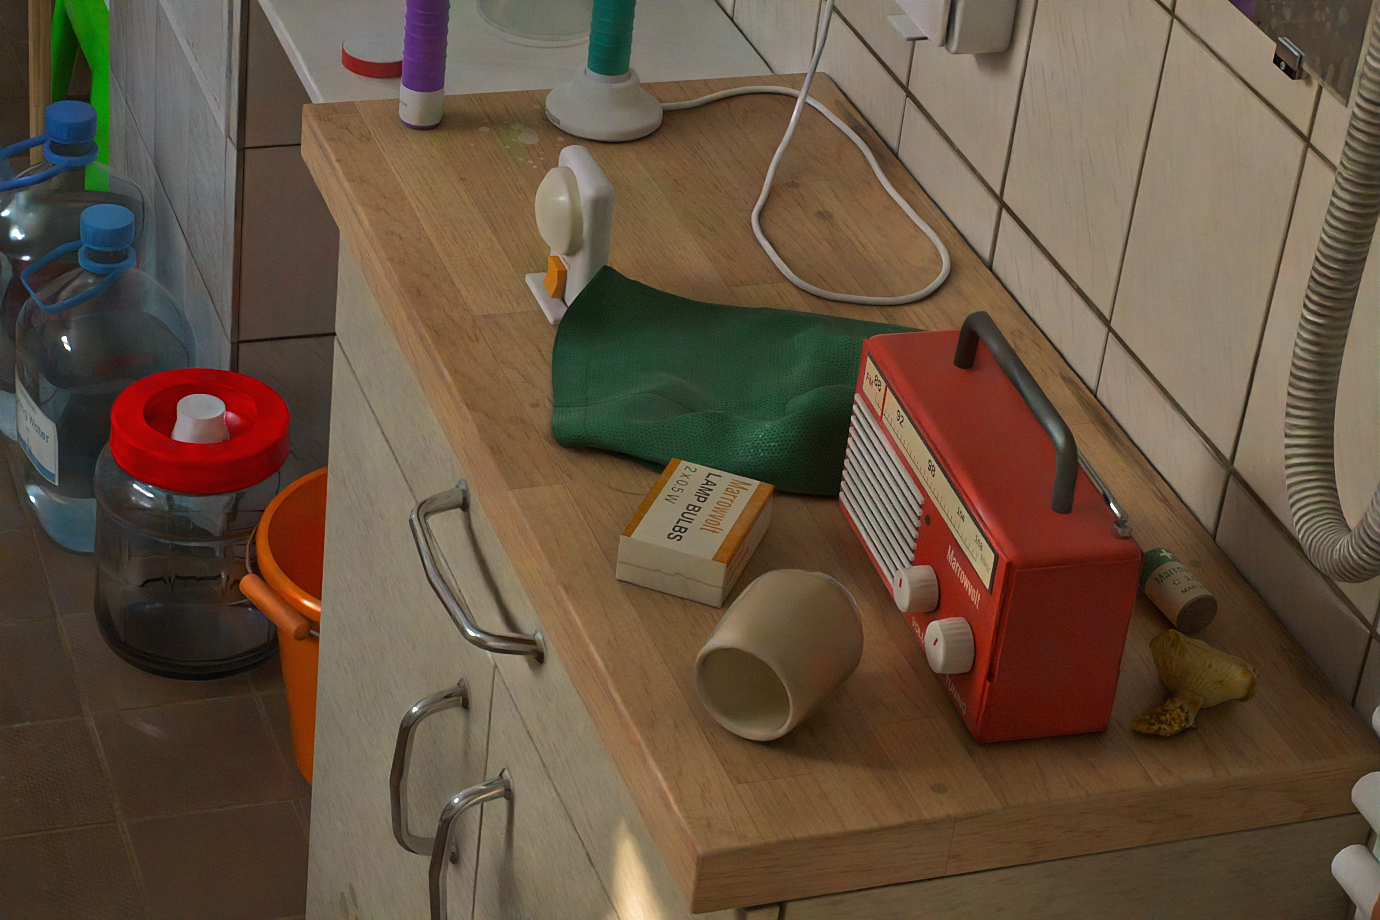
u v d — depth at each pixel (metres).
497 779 1.916
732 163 2.118
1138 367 1.859
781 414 1.847
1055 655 1.576
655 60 2.344
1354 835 1.658
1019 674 1.576
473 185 2.055
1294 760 1.617
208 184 2.975
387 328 2.093
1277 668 1.685
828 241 2.038
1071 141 1.911
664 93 2.197
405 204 2.024
